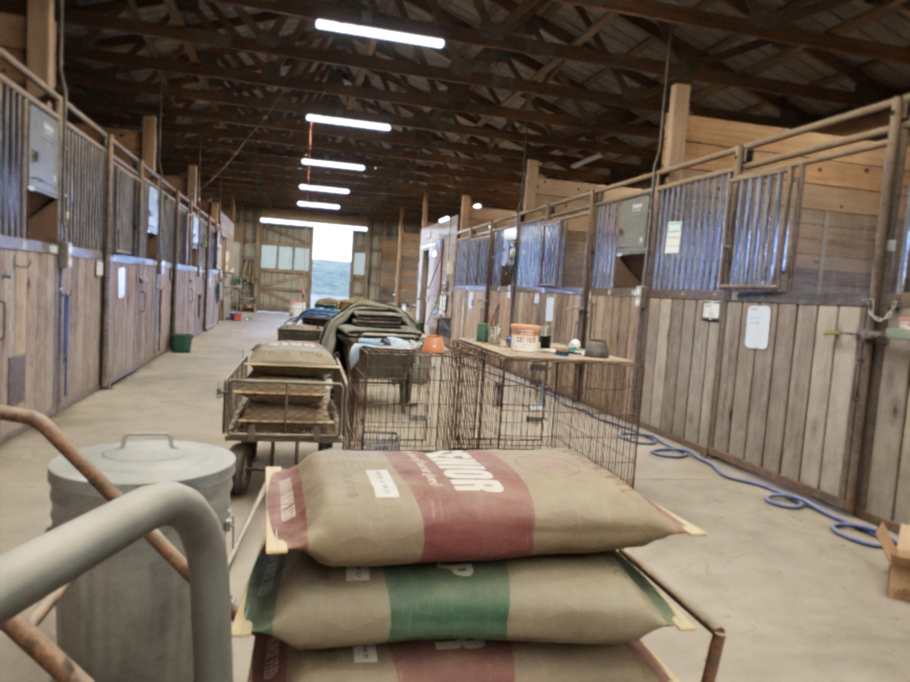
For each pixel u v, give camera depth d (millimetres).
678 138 5824
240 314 17145
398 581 1085
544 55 6819
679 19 5820
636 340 6113
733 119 8747
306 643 1029
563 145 10781
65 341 4901
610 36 9138
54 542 326
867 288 6552
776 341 4287
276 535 1018
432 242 15032
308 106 9797
